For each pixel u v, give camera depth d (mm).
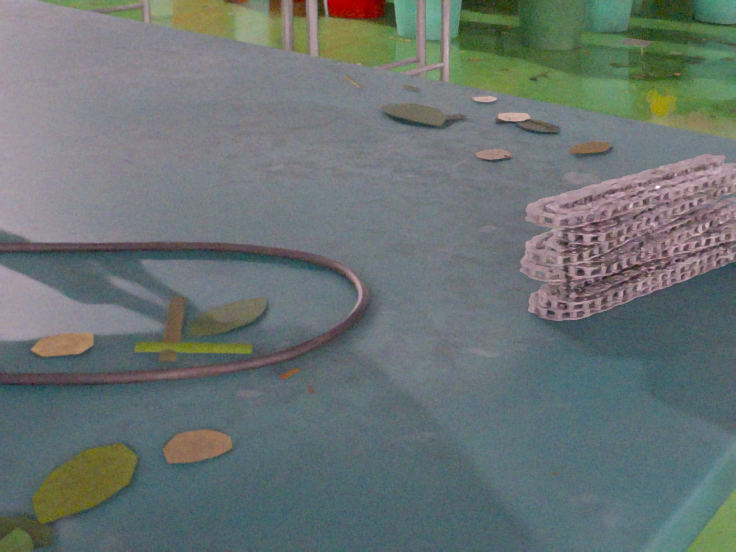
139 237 633
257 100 925
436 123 887
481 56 4835
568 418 477
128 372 478
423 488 422
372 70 1052
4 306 541
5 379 469
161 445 437
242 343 522
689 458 454
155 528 389
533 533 400
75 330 523
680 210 609
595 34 5478
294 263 613
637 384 510
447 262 629
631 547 396
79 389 473
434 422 467
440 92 990
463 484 426
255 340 525
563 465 443
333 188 733
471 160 810
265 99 930
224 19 5220
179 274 590
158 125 840
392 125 882
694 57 5099
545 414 479
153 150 783
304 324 544
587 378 512
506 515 409
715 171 636
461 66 4628
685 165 644
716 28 5855
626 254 574
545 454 450
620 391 502
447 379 502
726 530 1736
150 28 1162
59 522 388
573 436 464
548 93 4293
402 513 406
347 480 423
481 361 520
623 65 4840
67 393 469
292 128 856
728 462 462
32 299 550
